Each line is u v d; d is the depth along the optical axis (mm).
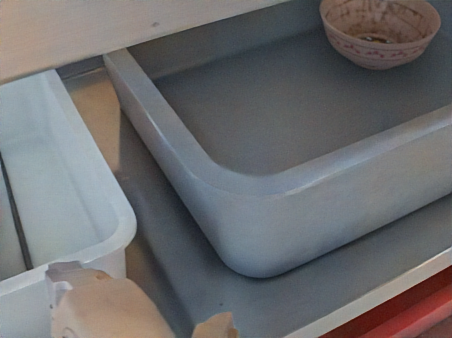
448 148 498
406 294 863
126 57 500
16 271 518
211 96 700
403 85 711
